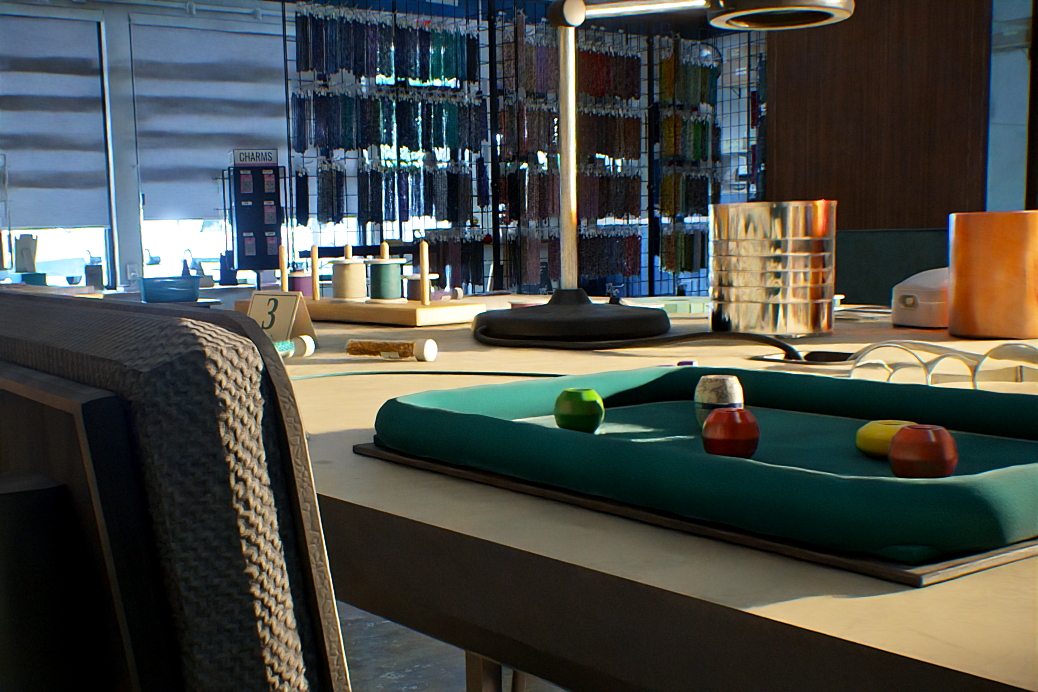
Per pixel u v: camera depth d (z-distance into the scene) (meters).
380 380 0.825
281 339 1.067
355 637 2.724
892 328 1.119
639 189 6.752
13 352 0.202
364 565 0.446
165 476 0.156
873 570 0.335
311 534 0.165
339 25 5.336
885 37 4.063
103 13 10.079
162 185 10.532
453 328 1.262
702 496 0.378
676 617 0.328
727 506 0.371
